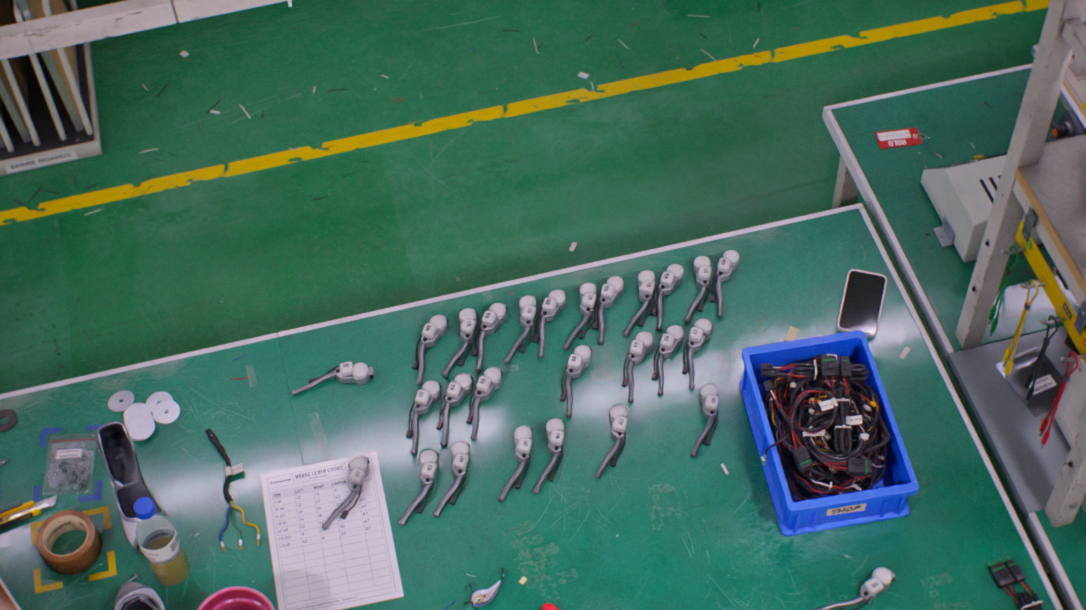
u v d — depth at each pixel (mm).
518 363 3040
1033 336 3039
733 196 4329
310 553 2807
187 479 2909
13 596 2774
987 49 4639
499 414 2972
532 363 3039
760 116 4504
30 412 3009
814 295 3114
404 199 4362
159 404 3005
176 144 4516
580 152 4444
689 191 4345
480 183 4387
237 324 4124
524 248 4244
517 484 2872
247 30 4790
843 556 2770
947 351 3026
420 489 2881
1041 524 2794
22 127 4419
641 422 2951
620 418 2916
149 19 1947
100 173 4460
